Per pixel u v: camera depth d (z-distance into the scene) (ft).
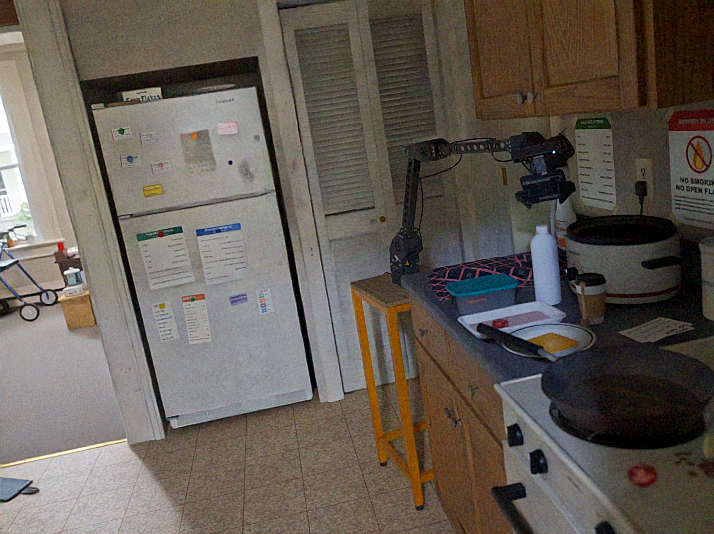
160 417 10.516
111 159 9.499
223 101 9.590
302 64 9.936
